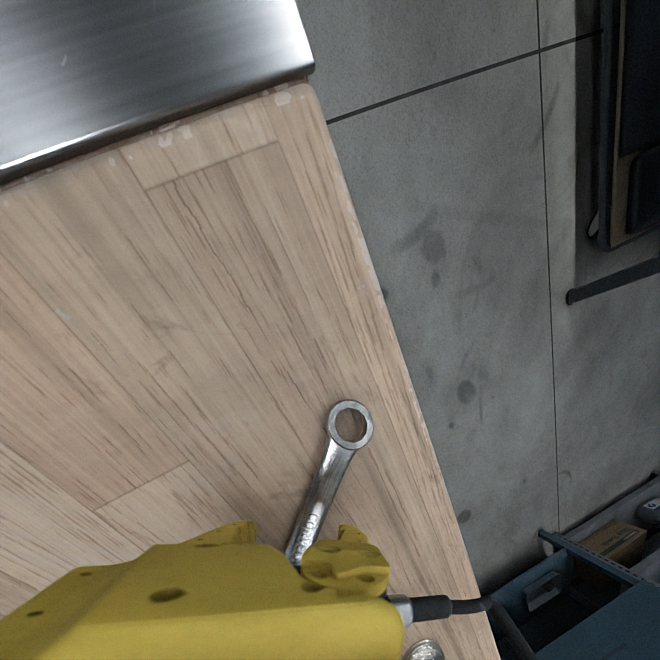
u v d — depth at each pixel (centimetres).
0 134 6.3
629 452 153.7
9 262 7.2
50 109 6.3
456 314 87.1
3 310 7.5
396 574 18.2
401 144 64.2
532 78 66.6
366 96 58.6
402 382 12.6
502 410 110.5
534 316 96.7
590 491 157.3
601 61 69.7
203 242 8.3
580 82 70.3
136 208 7.5
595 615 106.4
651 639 92.5
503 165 73.0
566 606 169.1
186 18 6.4
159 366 9.3
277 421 11.5
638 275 76.9
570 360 110.8
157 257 8.1
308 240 9.2
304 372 11.0
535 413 117.1
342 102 57.8
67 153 6.8
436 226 74.3
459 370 96.3
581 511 163.2
